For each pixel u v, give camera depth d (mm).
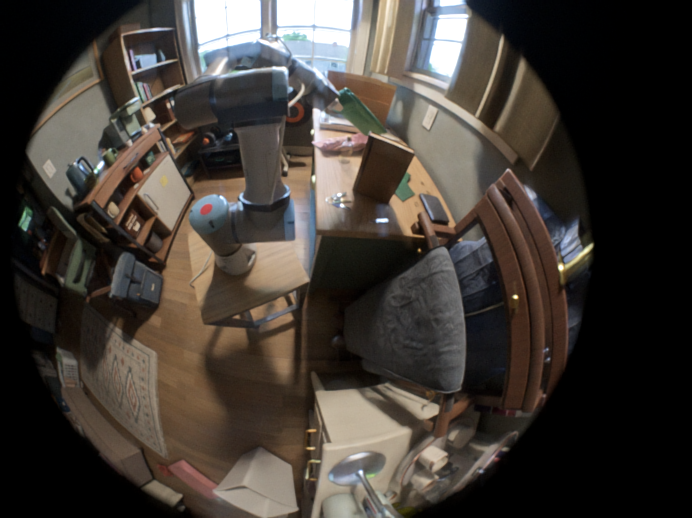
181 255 1127
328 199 420
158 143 870
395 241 445
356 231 375
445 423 79
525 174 108
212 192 1466
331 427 217
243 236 302
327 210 401
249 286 421
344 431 195
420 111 493
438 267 209
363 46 614
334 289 1043
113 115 360
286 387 736
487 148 219
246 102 154
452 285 182
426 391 228
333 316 888
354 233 379
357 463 100
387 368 286
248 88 140
